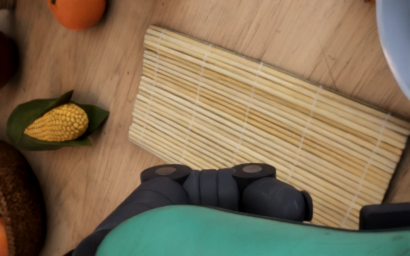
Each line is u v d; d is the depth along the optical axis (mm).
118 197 490
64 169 550
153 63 405
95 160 504
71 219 563
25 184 573
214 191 179
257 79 338
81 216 546
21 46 564
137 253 108
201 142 388
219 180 181
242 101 352
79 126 453
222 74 357
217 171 186
